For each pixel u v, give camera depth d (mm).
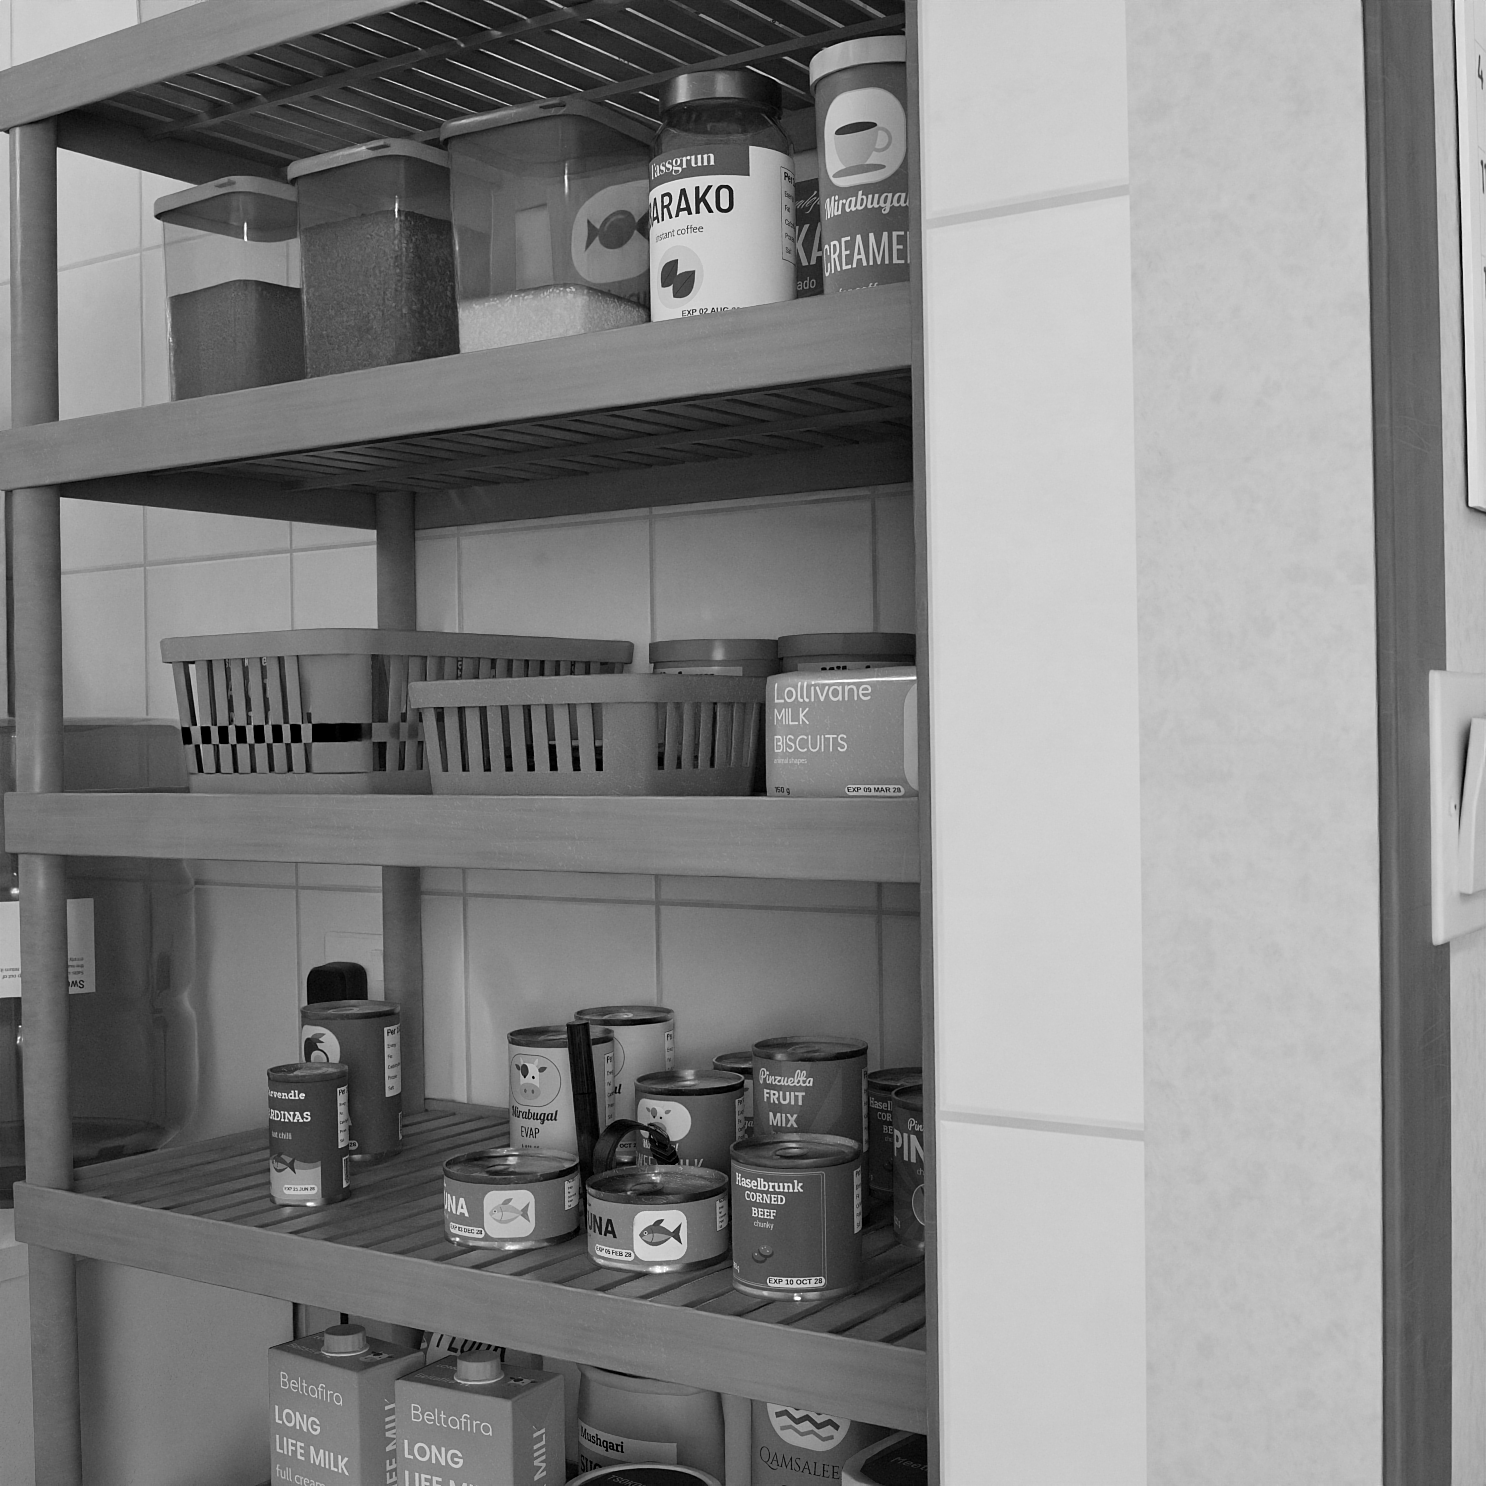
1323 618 592
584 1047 1237
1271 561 601
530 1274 1141
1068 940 641
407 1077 1645
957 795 662
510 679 1155
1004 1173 655
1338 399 589
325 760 1247
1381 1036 586
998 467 652
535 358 1088
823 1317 1048
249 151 1519
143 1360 1575
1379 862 586
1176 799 619
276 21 1199
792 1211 1077
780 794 1092
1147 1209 626
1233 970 610
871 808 973
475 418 1113
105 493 1428
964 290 658
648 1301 1056
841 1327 1035
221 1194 1359
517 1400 1220
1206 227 611
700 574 1515
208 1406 1630
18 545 1350
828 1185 1082
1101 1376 636
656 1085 1324
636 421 1303
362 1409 1274
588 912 1581
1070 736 639
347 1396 1277
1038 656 645
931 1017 670
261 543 1786
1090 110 632
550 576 1598
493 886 1637
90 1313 1534
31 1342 1359
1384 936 584
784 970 1478
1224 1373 613
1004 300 650
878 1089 1313
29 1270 1358
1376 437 583
